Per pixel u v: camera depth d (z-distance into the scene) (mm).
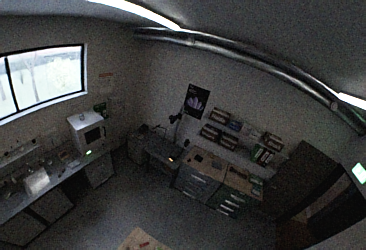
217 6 596
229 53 1526
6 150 705
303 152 1534
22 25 465
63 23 905
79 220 1477
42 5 399
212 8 650
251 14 537
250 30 815
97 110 2158
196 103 2306
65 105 1521
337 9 127
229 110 2080
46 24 714
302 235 1767
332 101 1029
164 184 2739
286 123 1687
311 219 2001
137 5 741
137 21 1487
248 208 1951
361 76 280
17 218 547
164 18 1073
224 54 1574
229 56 1560
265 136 1827
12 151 750
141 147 2492
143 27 1534
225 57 1633
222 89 2001
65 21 912
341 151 1216
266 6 380
